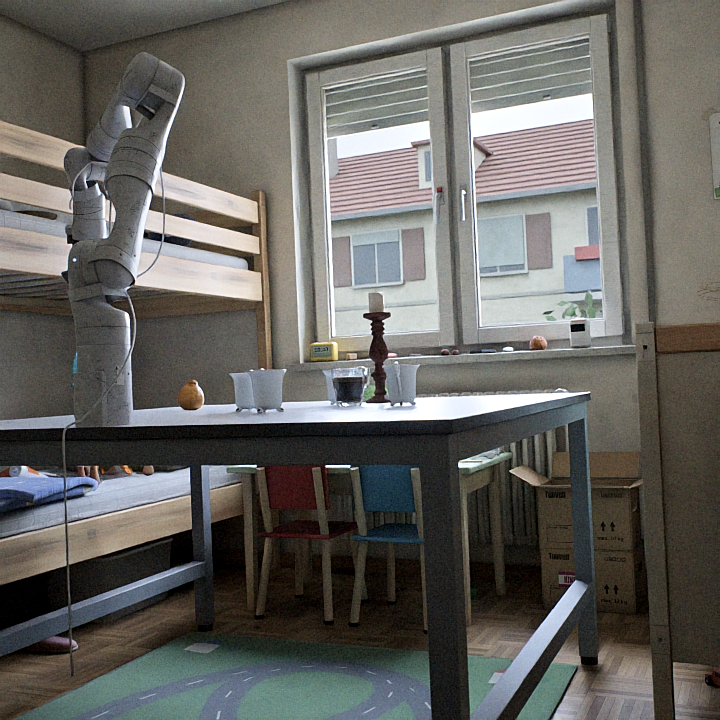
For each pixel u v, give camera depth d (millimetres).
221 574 3655
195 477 2823
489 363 3376
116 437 1480
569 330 3333
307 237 3830
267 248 3751
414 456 1280
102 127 1831
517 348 3474
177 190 3201
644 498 1925
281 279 3750
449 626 1258
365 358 3742
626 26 3171
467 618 2734
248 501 3059
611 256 3270
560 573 2892
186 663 2475
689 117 3083
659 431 1923
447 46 3595
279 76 3756
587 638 2334
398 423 1279
